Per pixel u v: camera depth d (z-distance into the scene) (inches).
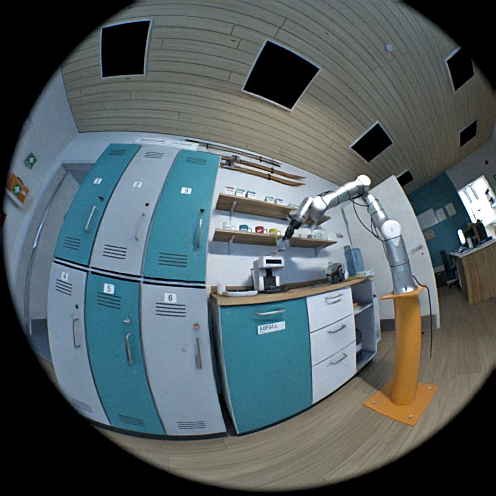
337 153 75.67
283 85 39.34
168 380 11.43
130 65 15.12
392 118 46.31
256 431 10.73
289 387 17.25
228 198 45.14
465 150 39.86
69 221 11.26
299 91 41.67
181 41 16.27
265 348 19.81
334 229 78.27
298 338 22.99
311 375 20.13
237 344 18.40
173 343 15.22
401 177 88.73
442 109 26.30
